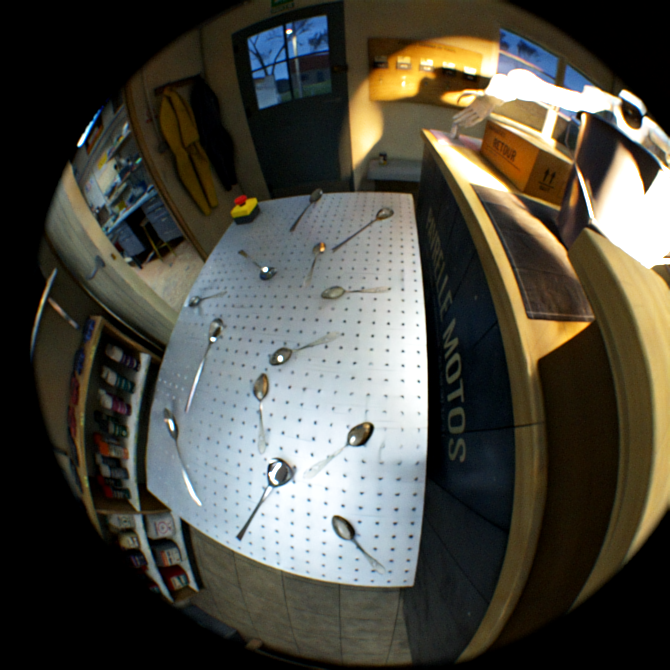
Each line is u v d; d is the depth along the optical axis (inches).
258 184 67.94
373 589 20.03
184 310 15.89
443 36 17.10
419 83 34.98
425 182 31.50
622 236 5.78
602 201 6.05
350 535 8.03
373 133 53.03
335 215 21.34
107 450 10.14
